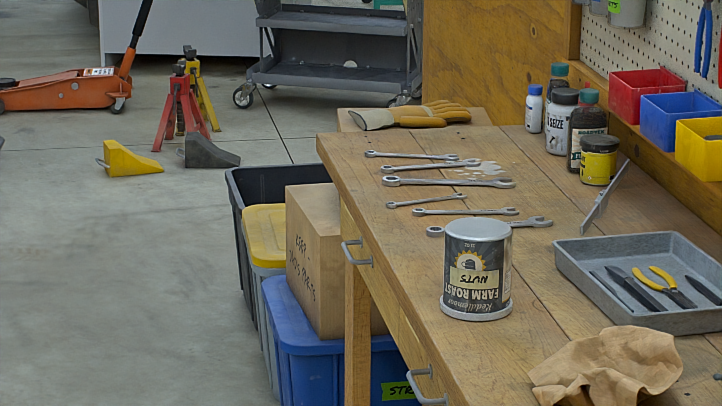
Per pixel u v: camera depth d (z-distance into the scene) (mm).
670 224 2544
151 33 7180
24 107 6590
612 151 2719
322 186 3617
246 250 4326
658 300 2216
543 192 2699
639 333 1941
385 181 2722
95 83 6591
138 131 6343
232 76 7241
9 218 5304
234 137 6270
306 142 6209
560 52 3295
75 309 4539
